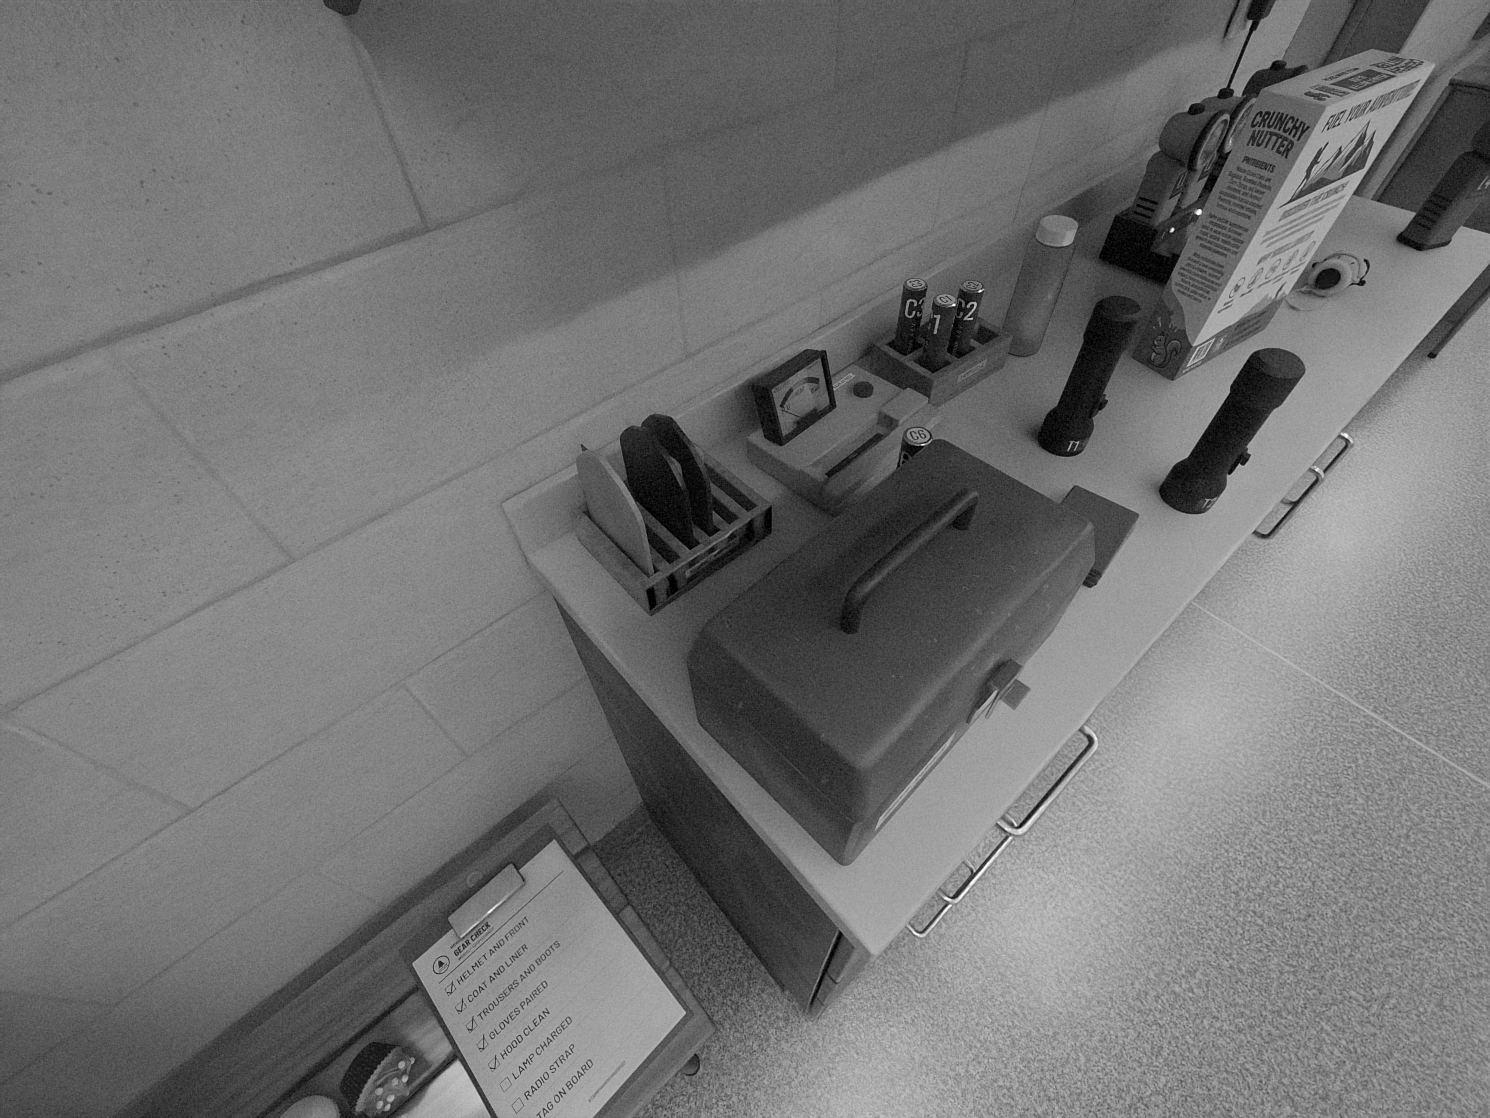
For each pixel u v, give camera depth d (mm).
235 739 607
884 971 1224
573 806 1143
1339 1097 1098
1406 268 1007
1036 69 818
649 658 616
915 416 762
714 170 596
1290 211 715
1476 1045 1136
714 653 458
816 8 570
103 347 391
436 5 400
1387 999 1179
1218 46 1101
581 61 471
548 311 567
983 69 754
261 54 363
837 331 827
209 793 623
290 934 828
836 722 412
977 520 513
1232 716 1517
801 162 657
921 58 685
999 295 988
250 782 648
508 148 472
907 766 431
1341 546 1815
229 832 666
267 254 416
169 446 440
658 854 1361
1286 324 923
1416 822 1364
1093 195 1073
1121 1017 1172
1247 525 698
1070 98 903
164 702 541
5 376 370
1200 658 1612
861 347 882
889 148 727
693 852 1106
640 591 620
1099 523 665
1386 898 1278
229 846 677
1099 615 633
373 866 861
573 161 508
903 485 538
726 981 1220
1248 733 1491
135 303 388
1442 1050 1132
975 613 459
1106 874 1317
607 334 622
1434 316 926
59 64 319
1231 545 682
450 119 439
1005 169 898
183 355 417
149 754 559
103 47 325
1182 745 1477
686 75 528
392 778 784
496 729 866
